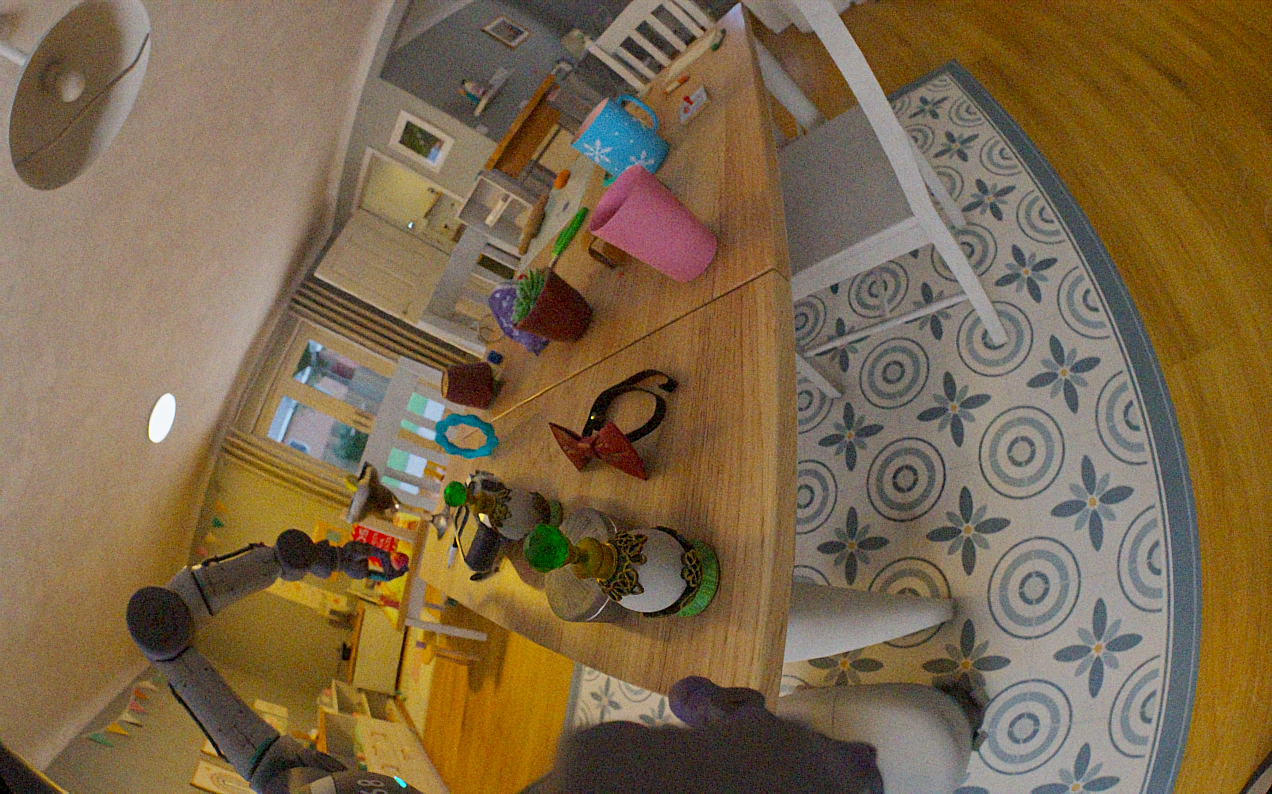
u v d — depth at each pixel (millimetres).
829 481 976
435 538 734
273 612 2726
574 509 390
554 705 1354
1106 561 401
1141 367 442
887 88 1300
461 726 1810
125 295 975
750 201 372
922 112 1119
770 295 302
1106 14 459
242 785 910
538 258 958
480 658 1943
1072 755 263
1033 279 700
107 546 1014
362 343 4035
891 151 462
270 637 2606
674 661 228
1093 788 182
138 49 226
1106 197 550
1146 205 451
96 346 830
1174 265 387
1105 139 546
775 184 375
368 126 2847
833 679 727
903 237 592
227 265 2017
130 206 796
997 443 677
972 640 550
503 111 3169
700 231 370
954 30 1065
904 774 355
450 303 1131
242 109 1284
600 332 506
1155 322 425
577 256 716
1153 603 284
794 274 714
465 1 3219
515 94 3318
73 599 584
